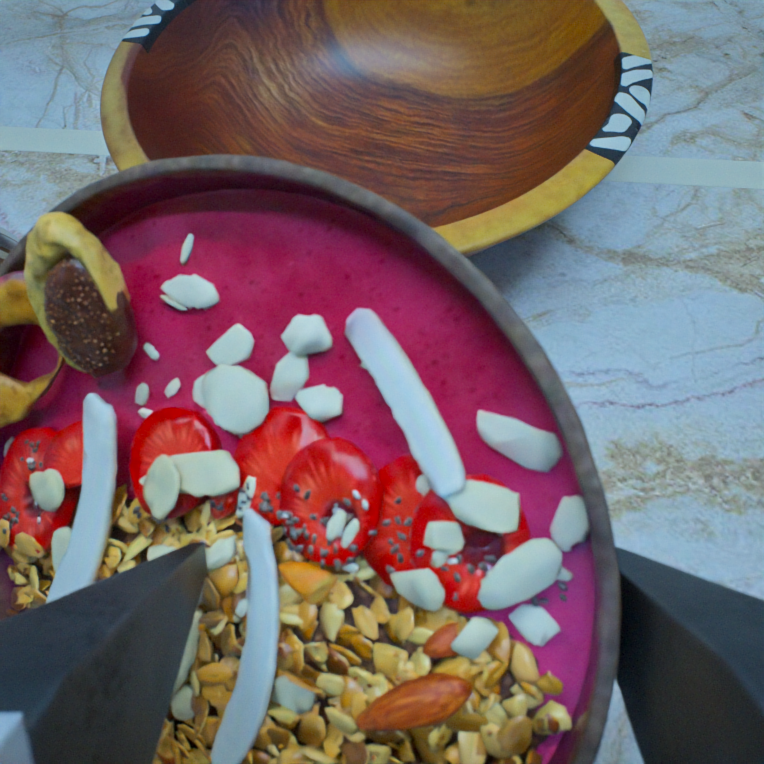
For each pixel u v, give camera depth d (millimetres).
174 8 344
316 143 380
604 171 265
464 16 380
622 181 370
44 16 492
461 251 249
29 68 459
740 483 276
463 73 385
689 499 273
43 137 418
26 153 412
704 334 315
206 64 361
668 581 98
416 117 386
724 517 269
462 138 373
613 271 337
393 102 392
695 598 91
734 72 414
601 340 316
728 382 301
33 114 432
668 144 383
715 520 268
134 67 320
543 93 353
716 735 74
